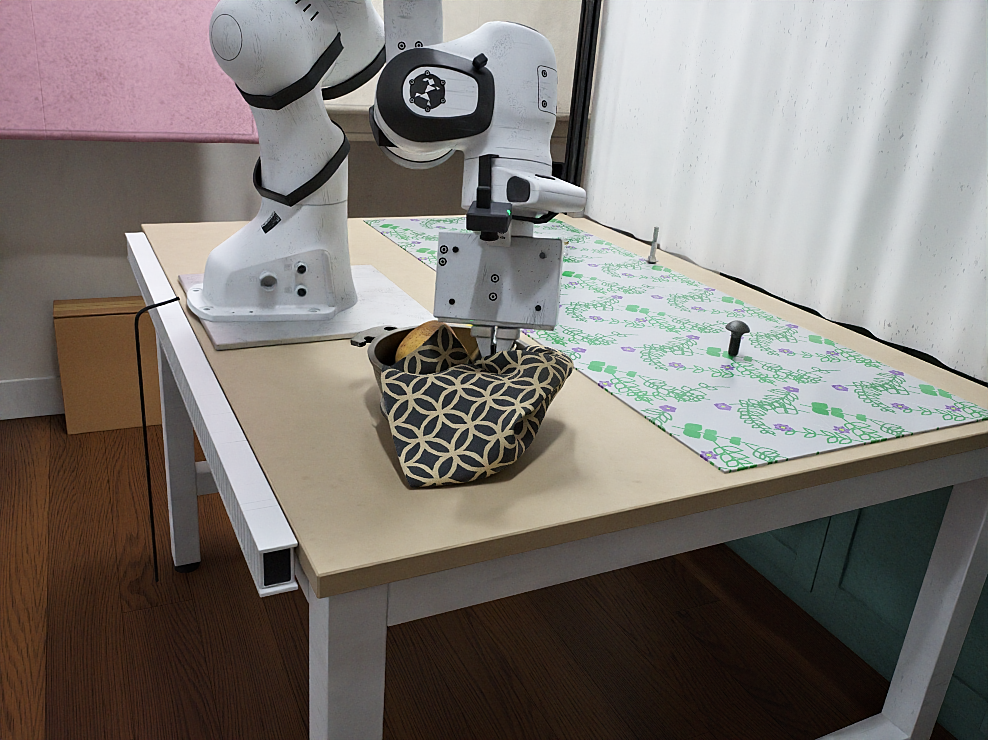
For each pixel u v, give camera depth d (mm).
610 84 1770
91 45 1794
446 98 794
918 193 1169
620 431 890
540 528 709
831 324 1294
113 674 1483
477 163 830
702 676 1593
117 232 2266
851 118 1257
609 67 1776
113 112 1854
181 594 1695
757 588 1864
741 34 1423
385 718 1439
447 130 804
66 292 2268
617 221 1798
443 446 768
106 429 2297
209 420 847
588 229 1774
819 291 1346
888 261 1236
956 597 1100
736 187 1475
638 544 785
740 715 1509
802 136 1340
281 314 1092
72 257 2243
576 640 1659
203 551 1832
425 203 2599
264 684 1489
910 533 1517
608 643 1659
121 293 2328
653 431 897
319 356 1017
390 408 796
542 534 712
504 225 738
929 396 1042
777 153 1392
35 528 1861
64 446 2202
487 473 762
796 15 1329
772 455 859
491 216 736
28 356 2288
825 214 1316
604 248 1618
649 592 1820
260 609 1671
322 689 693
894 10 1177
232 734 1382
